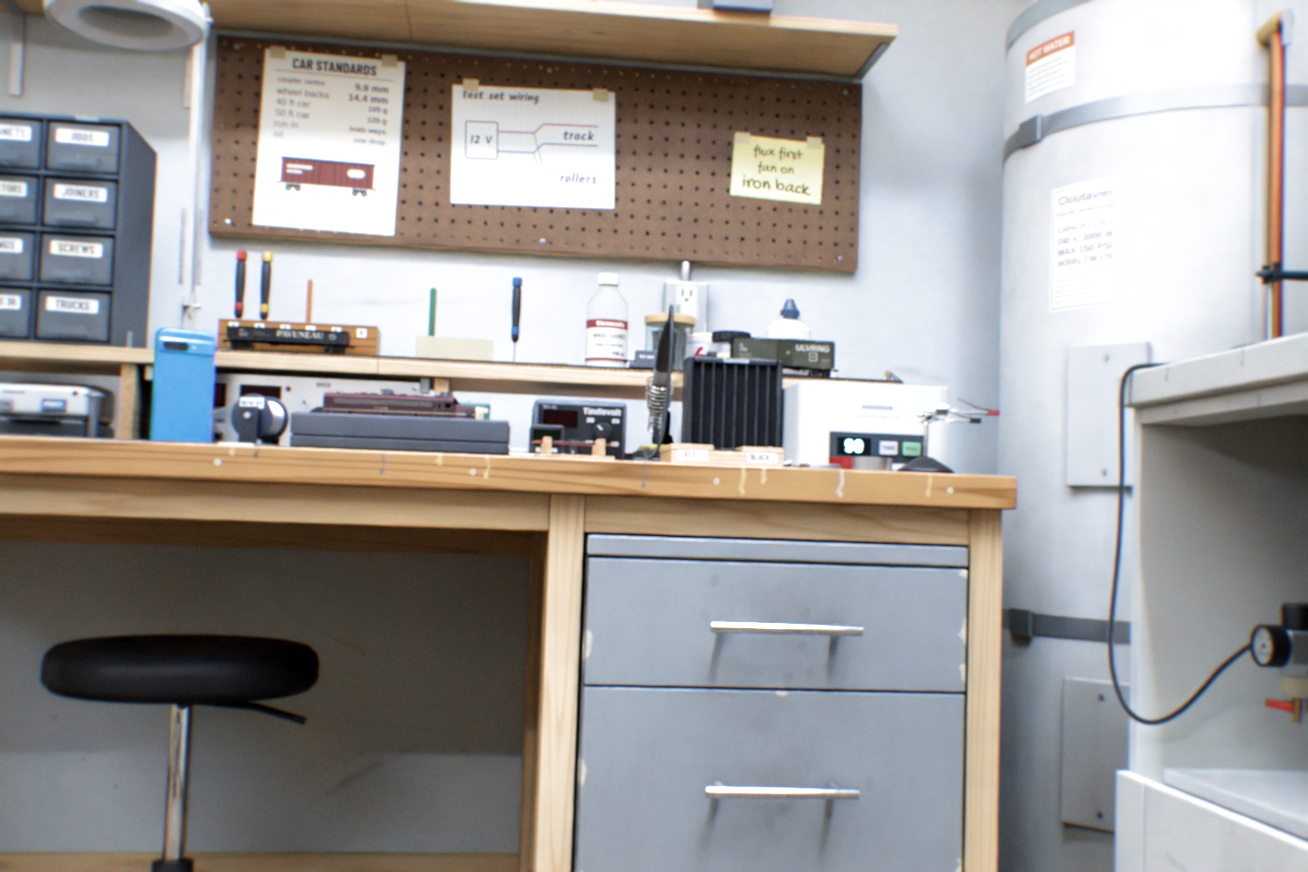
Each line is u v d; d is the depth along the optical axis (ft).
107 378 6.913
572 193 7.184
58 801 6.769
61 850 6.758
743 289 7.343
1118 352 5.807
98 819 6.787
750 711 4.939
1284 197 5.534
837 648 4.992
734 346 6.142
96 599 6.845
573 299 7.227
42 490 4.762
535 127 7.179
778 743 4.945
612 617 4.898
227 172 6.973
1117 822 4.977
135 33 5.344
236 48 7.011
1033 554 6.137
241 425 5.185
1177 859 4.544
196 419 5.563
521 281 6.432
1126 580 5.750
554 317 7.209
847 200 7.368
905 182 7.489
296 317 7.045
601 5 6.665
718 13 6.735
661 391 5.712
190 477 4.716
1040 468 6.124
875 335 7.419
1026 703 6.127
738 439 5.875
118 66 7.007
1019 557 6.243
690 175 7.269
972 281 7.504
